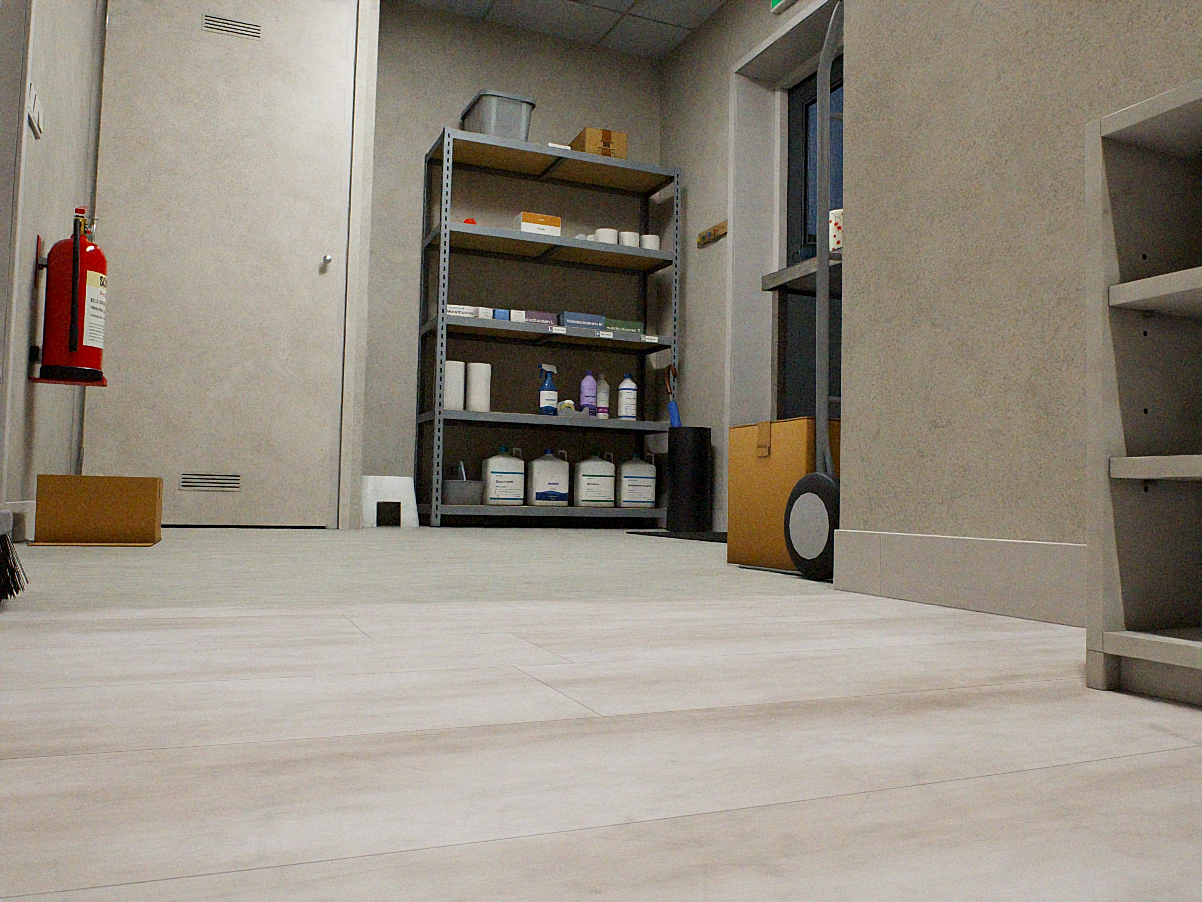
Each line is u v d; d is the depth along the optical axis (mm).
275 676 725
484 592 1400
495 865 363
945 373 1372
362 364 3745
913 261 1443
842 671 804
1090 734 593
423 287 4576
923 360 1415
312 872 351
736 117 4395
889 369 1485
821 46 4121
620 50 5059
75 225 2478
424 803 435
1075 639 1027
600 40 4970
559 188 4894
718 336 4472
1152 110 716
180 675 718
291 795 441
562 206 4897
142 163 3445
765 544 1971
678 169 4709
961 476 1335
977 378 1314
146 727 558
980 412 1307
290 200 3652
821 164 1866
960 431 1340
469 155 4563
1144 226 775
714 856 378
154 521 2374
